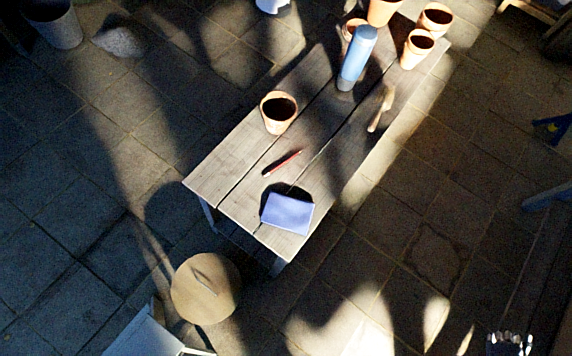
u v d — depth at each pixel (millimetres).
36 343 1550
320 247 1859
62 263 1690
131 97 2091
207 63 2250
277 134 1175
